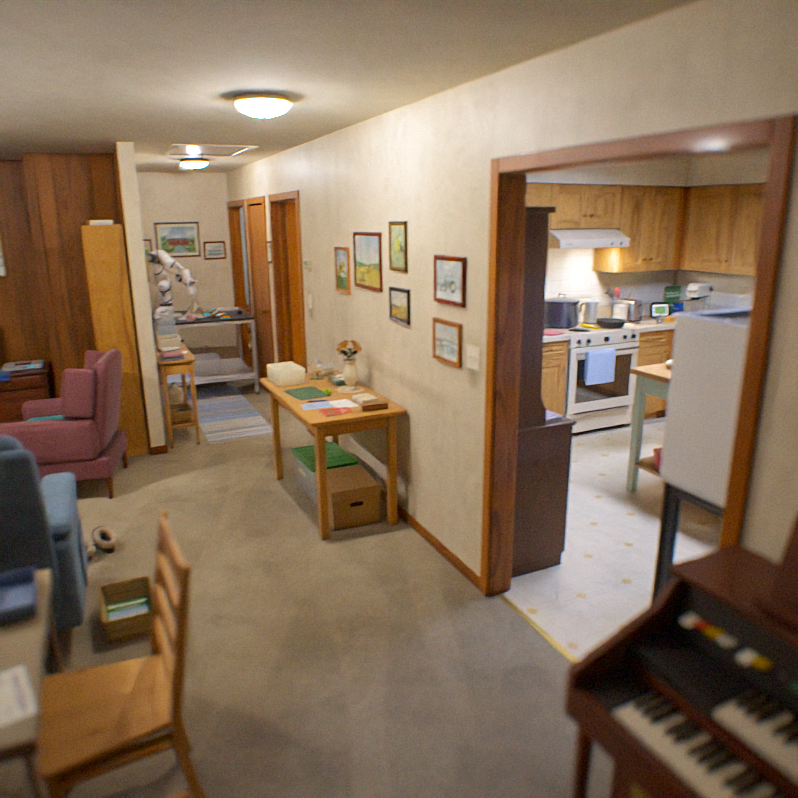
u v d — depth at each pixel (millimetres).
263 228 6550
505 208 2789
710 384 2209
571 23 2002
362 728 2438
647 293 6488
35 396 5817
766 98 1641
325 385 4453
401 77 2764
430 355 3551
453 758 2293
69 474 3290
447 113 3074
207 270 8098
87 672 2080
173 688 1816
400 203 3653
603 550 3734
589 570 3524
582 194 5498
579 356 5460
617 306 5920
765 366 1741
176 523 4138
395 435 3931
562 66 2317
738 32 1684
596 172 5473
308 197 5124
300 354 6585
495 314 2904
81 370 4240
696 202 5893
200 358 7150
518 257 2876
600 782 2178
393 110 3586
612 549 3744
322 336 5234
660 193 5853
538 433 3296
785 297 1668
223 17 1901
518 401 3078
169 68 2516
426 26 2029
